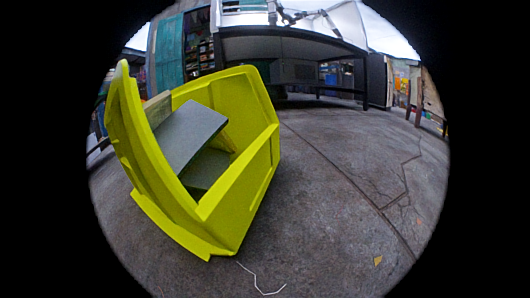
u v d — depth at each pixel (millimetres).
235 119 290
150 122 159
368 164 310
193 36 2524
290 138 508
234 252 125
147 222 179
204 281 106
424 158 276
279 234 181
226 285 106
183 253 141
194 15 1107
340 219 187
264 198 253
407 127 669
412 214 132
